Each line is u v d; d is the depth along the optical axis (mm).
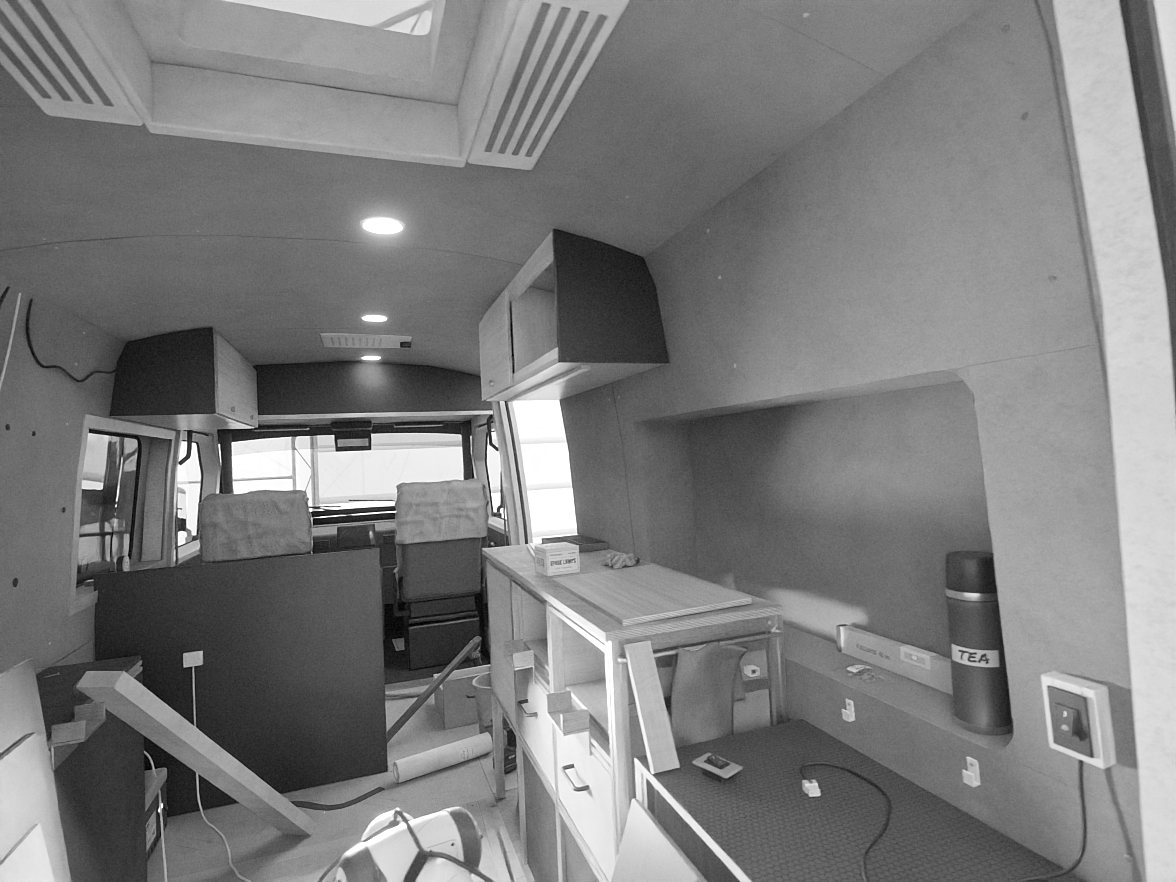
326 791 2395
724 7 784
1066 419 731
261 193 1317
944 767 943
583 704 1425
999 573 829
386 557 4512
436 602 3847
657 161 1159
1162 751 606
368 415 3458
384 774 2505
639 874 1022
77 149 1078
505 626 2044
